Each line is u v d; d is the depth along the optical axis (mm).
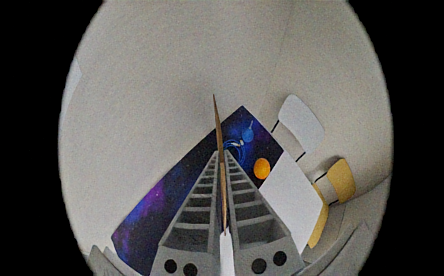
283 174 485
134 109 214
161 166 452
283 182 470
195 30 209
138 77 177
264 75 679
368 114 170
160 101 275
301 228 376
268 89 883
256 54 462
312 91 548
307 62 469
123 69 131
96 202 159
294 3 266
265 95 949
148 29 122
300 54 479
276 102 887
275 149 534
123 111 185
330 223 562
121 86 148
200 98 403
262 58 522
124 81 149
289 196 443
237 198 53
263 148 532
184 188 439
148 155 349
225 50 329
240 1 202
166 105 301
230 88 506
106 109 134
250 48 404
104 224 216
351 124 342
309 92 573
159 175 475
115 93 141
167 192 425
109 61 86
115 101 151
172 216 387
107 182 208
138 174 347
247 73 523
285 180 474
